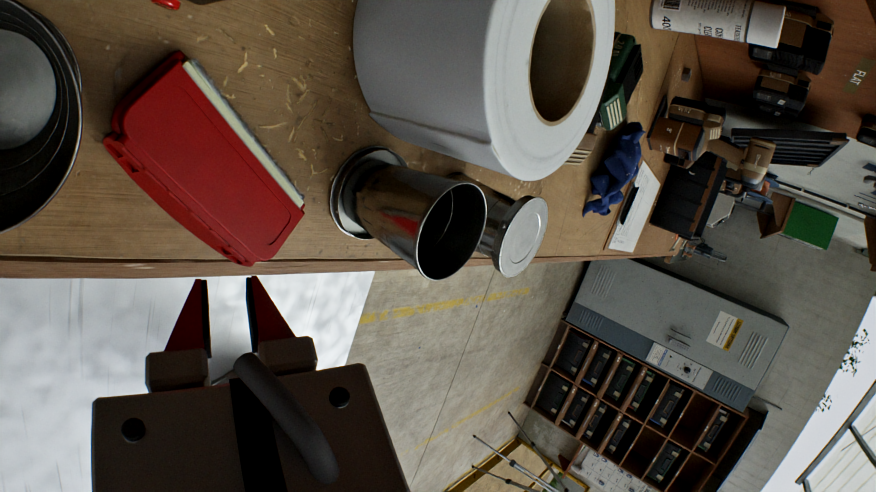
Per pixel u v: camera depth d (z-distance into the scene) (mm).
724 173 1339
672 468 3604
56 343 265
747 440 3204
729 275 3443
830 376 2790
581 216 659
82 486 307
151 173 159
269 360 118
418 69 203
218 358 395
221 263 225
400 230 229
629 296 3586
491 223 311
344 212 280
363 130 267
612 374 3665
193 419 92
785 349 3080
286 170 236
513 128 208
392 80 222
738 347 2974
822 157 1003
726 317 3053
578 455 4273
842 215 1829
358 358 1810
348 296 509
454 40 181
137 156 151
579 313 3904
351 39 233
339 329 519
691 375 3200
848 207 1549
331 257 288
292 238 257
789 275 3104
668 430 3436
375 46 219
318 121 239
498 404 3643
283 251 255
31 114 128
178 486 78
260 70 201
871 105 690
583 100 257
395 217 232
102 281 283
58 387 273
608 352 3767
